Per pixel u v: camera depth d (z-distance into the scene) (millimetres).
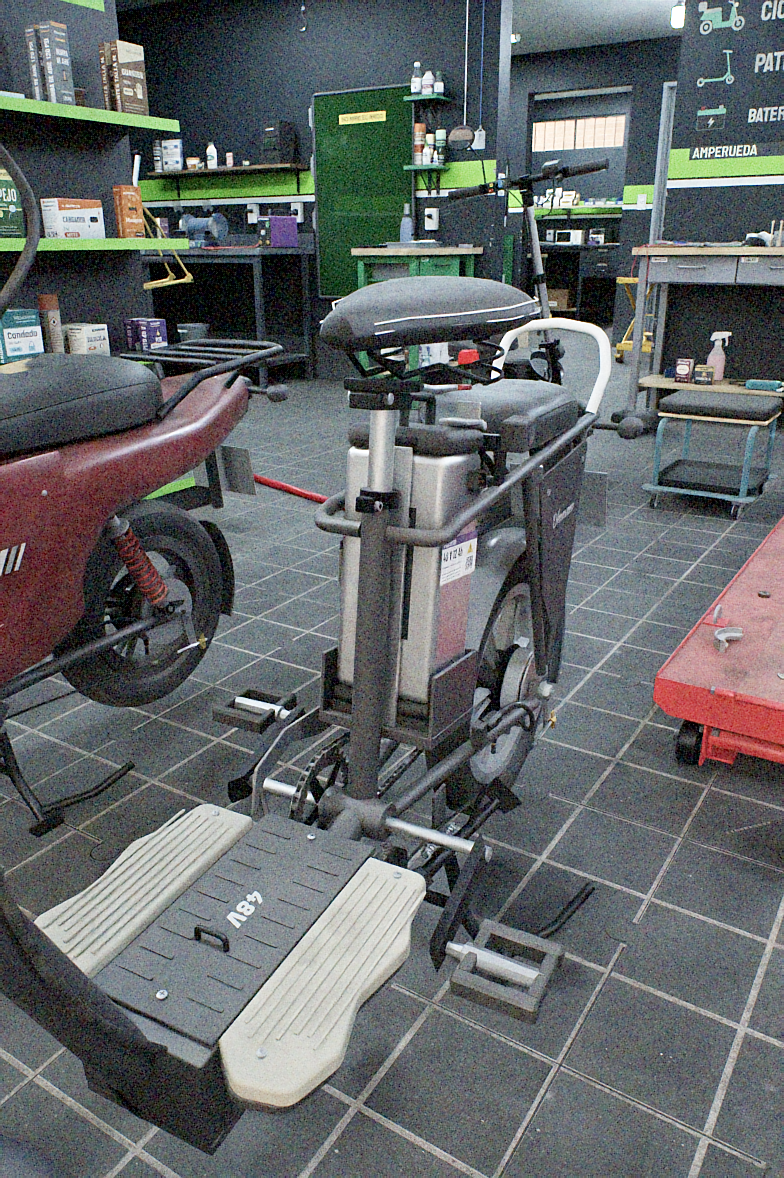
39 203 2759
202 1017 737
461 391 1196
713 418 3049
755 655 1652
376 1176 908
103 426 1407
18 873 1350
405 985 1142
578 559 2673
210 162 5996
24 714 1809
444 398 1165
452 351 2863
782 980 1146
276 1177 908
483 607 1214
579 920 1249
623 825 1452
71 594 1412
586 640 2128
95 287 2989
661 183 7512
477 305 907
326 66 5522
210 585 1846
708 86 4451
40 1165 552
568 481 1266
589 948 1199
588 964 1175
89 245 2667
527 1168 915
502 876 1337
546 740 1704
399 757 1649
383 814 1008
